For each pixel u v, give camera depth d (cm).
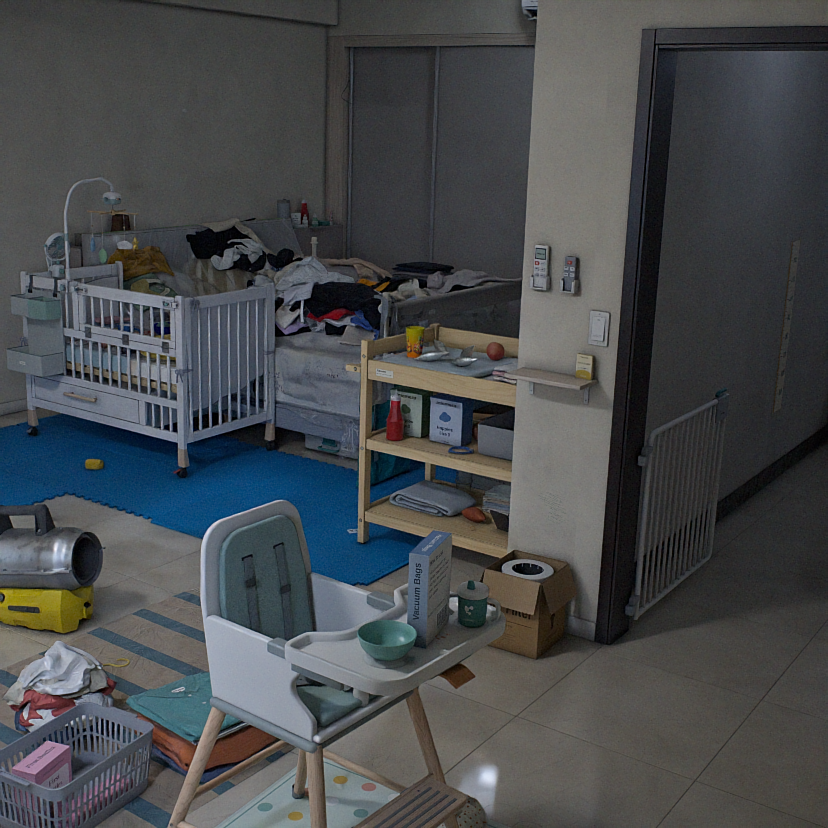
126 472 592.4
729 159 482.1
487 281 685.8
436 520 489.8
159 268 723.3
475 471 460.9
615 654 409.0
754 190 515.2
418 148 869.3
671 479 434.4
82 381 617.7
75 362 622.4
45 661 334.9
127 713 320.7
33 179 689.0
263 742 333.9
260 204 857.8
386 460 591.1
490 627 247.6
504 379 452.2
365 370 482.7
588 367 396.5
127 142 743.5
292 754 338.5
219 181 818.4
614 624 415.7
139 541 501.3
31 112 680.0
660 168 380.8
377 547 500.5
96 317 676.0
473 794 321.4
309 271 695.1
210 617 257.9
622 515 404.5
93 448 632.3
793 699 380.8
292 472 601.3
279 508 276.2
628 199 379.6
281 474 597.4
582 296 396.0
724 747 350.0
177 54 766.0
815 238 609.9
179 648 401.8
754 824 311.8
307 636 241.4
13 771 294.8
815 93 566.6
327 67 893.3
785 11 340.1
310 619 283.0
